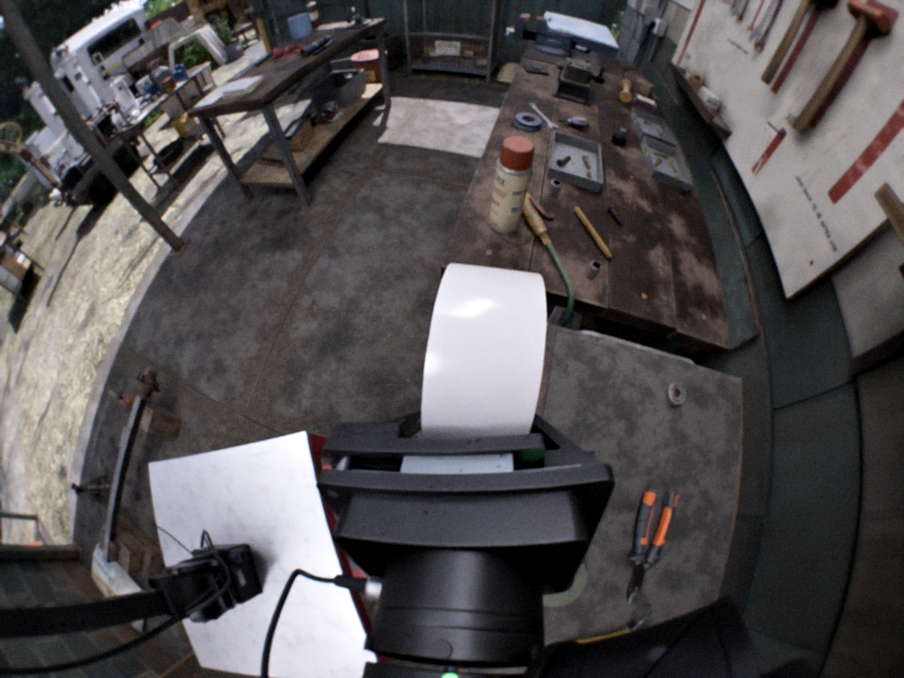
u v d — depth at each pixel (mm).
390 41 2493
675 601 323
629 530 384
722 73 521
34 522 748
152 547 951
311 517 432
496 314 128
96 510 991
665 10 853
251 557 389
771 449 375
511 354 122
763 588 249
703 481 406
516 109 880
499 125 830
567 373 485
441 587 71
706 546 358
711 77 582
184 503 414
